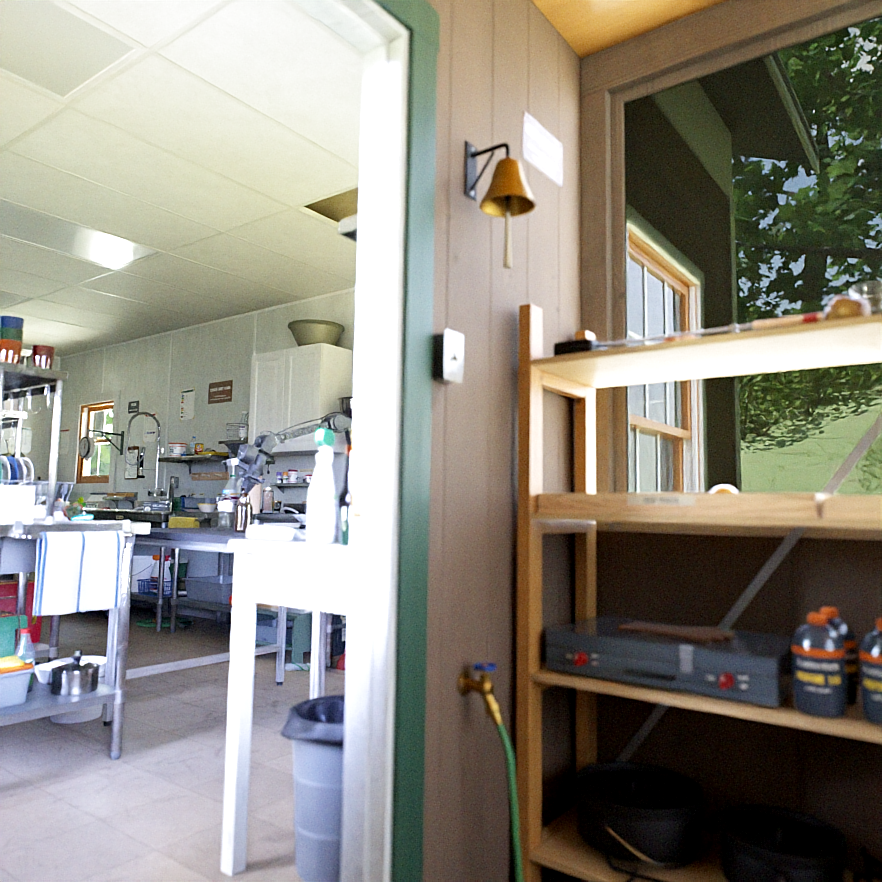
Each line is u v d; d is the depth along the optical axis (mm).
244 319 6050
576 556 2094
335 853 1787
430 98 1630
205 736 2936
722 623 1896
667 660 1614
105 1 2320
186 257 4716
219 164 3419
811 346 1592
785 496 1484
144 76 2724
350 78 2716
